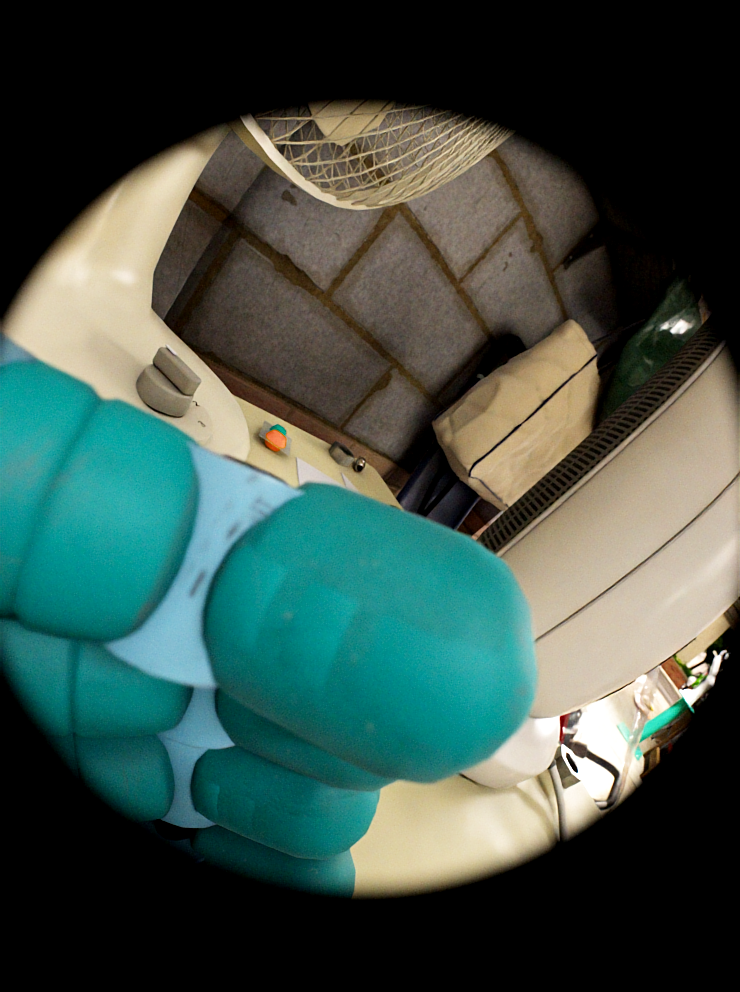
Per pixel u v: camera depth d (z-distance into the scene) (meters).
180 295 0.560
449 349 0.890
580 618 0.169
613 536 0.163
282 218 0.540
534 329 0.959
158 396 0.168
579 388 0.725
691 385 0.155
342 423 0.919
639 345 0.668
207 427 0.199
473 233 0.686
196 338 0.623
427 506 1.198
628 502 0.161
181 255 0.440
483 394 0.761
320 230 0.577
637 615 0.156
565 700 0.180
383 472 1.138
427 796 0.167
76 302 0.154
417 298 0.750
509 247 0.740
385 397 0.917
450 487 1.175
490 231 0.696
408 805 0.155
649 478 0.157
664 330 0.666
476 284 0.781
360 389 0.865
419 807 0.158
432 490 1.122
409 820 0.149
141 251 0.170
